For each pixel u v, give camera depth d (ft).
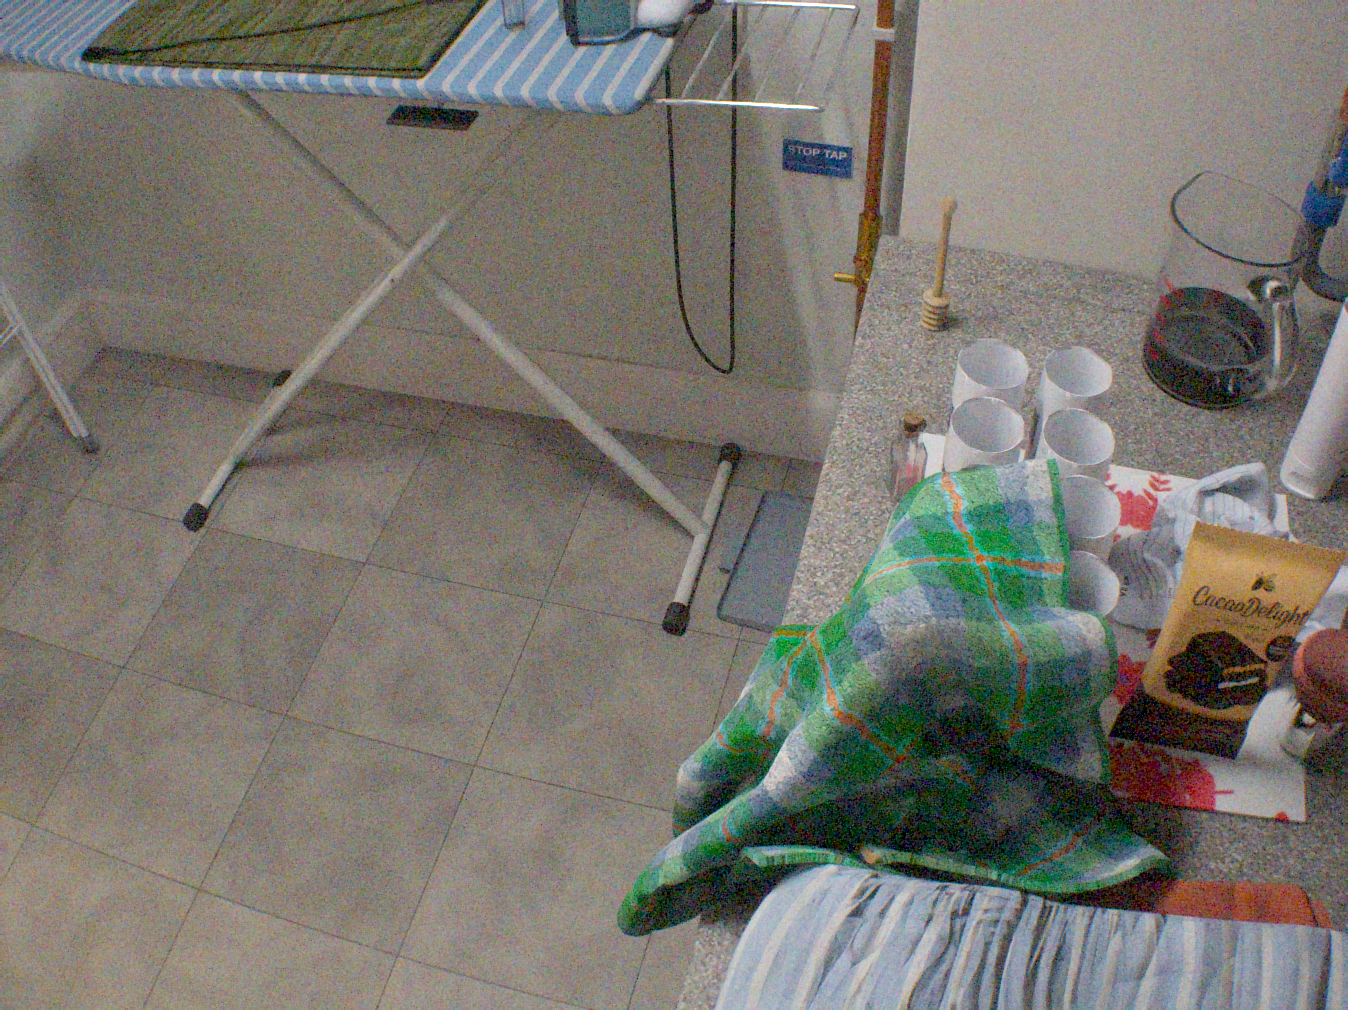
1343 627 2.367
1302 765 2.133
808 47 5.219
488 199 6.238
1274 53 2.650
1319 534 2.546
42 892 5.029
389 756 5.604
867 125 5.419
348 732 5.694
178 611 6.198
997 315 3.074
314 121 6.136
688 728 5.705
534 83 4.224
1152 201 3.031
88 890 5.053
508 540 6.519
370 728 5.711
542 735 5.687
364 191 6.391
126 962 4.817
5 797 5.373
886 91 5.066
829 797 1.781
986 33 2.840
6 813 5.311
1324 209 2.725
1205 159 2.903
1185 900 1.841
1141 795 2.115
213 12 4.724
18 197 6.694
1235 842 2.046
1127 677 2.296
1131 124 2.899
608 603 6.222
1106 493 1.974
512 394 7.102
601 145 5.847
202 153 6.461
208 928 4.958
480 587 6.303
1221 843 2.047
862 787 1.932
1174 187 2.984
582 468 6.873
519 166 6.047
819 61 5.254
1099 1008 1.674
